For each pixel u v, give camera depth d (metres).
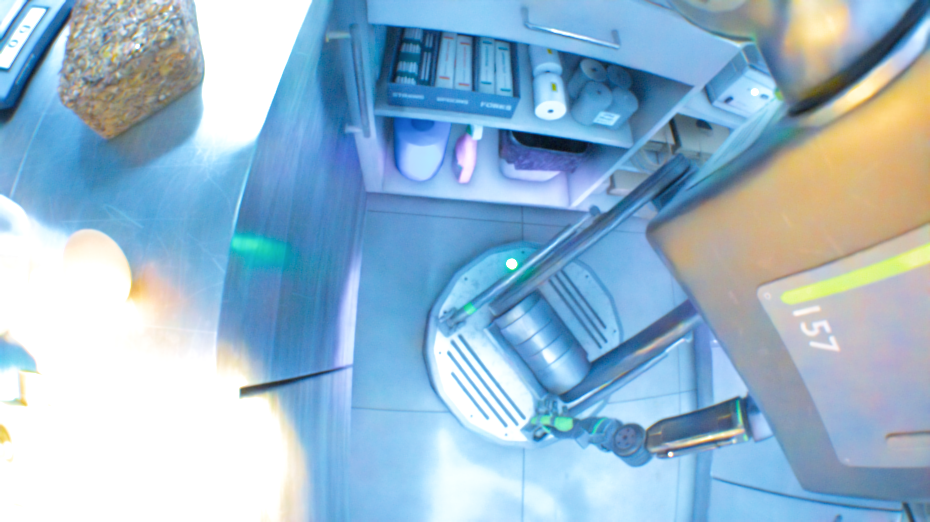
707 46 0.474
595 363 0.767
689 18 0.143
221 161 0.207
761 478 0.695
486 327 0.816
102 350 0.149
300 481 0.367
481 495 0.909
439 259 1.136
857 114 0.082
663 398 1.107
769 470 0.679
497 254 0.911
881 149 0.078
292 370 0.376
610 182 1.173
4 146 0.159
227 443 0.170
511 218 1.229
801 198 0.118
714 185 0.161
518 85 0.702
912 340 0.082
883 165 0.080
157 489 0.130
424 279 1.106
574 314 0.893
